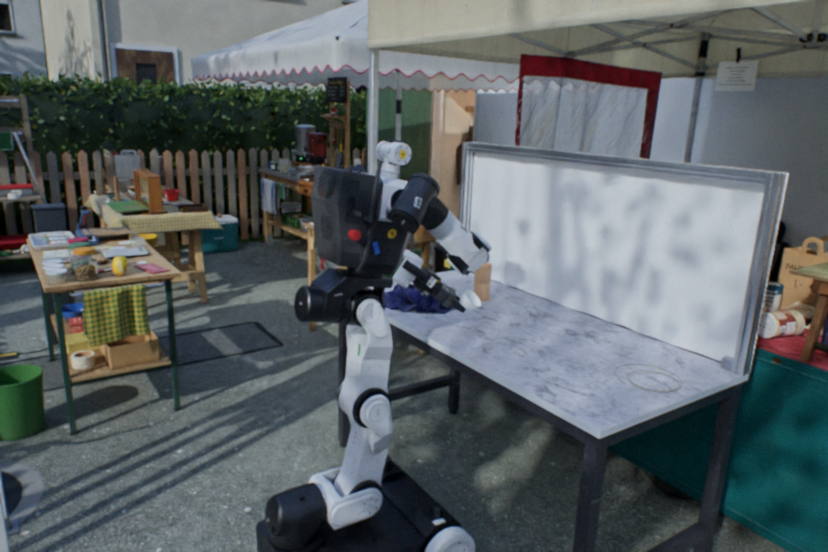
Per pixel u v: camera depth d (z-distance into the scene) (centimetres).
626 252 242.1
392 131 780.9
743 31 309.3
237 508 256.7
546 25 221.1
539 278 282.7
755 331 201.5
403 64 383.3
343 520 211.0
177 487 269.3
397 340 447.1
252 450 299.8
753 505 236.5
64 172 616.7
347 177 181.1
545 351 219.2
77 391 354.0
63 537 236.5
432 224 181.5
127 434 310.4
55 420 321.6
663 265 229.2
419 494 237.9
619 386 193.0
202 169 692.4
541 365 207.0
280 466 287.4
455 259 189.5
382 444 215.8
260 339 440.3
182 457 292.0
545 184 272.4
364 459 215.6
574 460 300.2
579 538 178.4
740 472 239.2
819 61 414.9
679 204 221.0
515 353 216.5
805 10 394.4
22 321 460.5
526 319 252.3
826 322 232.7
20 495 260.2
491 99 704.4
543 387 190.6
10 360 392.3
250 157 717.3
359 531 219.5
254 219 737.6
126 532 240.4
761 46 444.0
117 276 302.6
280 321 478.3
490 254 308.0
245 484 273.0
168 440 306.2
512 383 192.9
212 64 541.2
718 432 211.9
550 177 269.9
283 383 372.6
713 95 491.9
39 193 590.5
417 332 234.2
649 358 216.0
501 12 238.8
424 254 406.2
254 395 356.1
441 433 321.2
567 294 269.0
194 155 682.1
